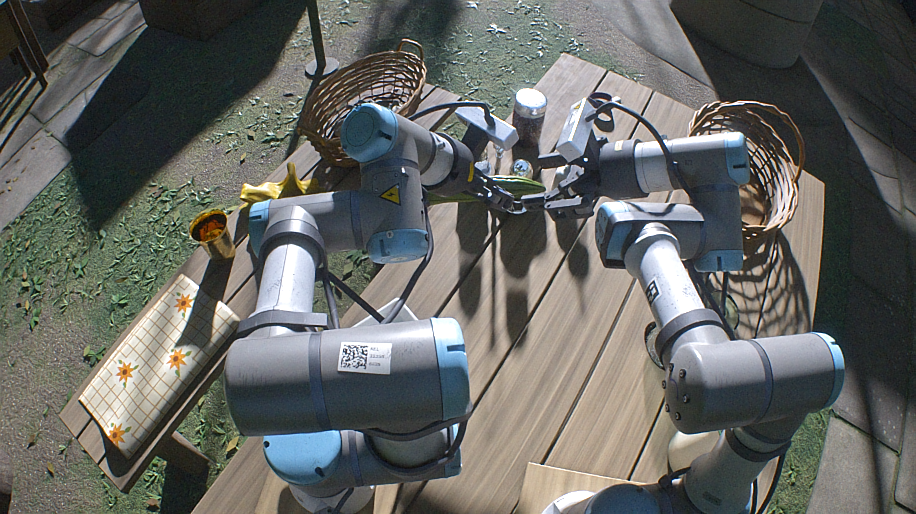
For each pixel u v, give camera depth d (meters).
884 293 1.740
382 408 0.343
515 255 0.927
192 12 2.467
